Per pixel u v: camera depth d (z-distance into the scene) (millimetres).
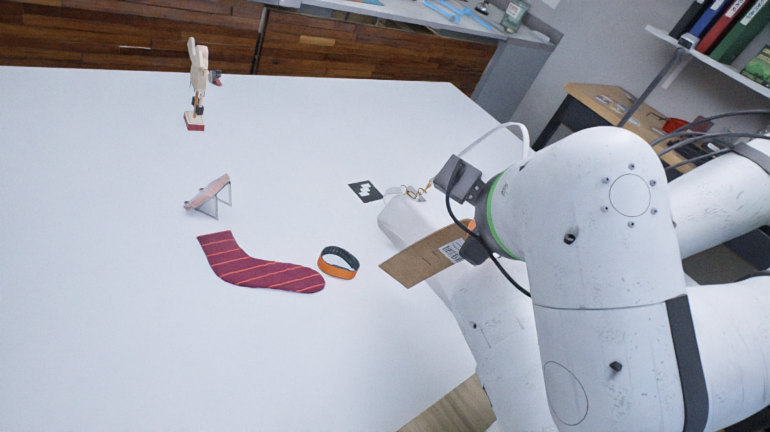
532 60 2422
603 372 277
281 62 1486
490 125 1675
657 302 272
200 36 1257
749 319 311
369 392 652
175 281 667
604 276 276
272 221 843
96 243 665
